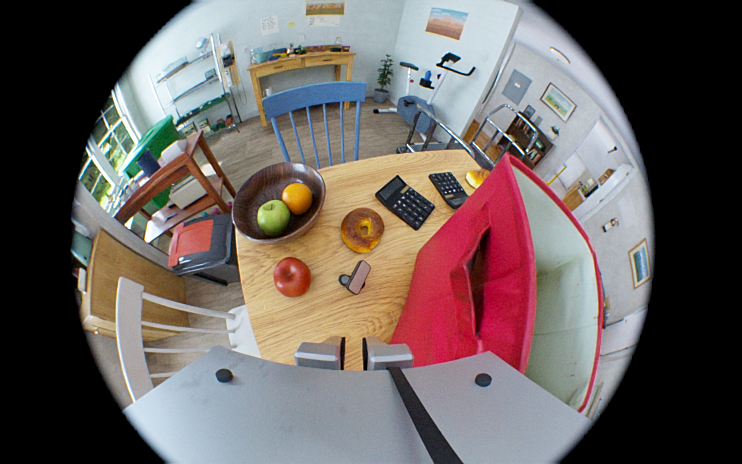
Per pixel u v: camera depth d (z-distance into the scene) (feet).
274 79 5.020
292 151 5.071
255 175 1.111
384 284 1.134
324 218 1.291
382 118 6.621
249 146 5.110
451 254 0.657
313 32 3.561
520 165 0.419
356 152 2.462
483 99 3.715
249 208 1.136
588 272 0.376
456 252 0.617
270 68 3.612
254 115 6.119
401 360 0.191
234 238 2.254
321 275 1.112
